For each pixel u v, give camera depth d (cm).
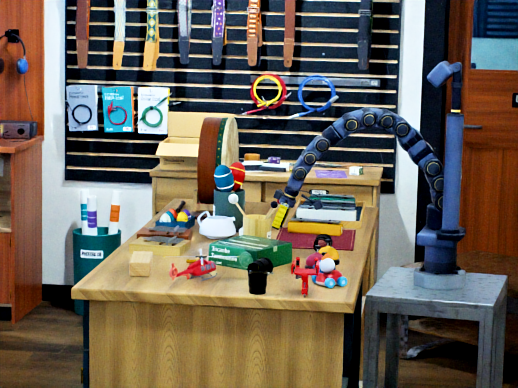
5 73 747.3
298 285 439.7
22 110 749.3
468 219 739.0
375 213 570.2
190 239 505.5
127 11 734.1
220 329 428.8
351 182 688.0
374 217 561.1
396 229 735.9
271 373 428.9
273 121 733.4
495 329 468.6
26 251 730.4
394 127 439.7
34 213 742.2
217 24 718.1
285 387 429.1
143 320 431.5
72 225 757.9
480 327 429.4
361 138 728.9
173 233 499.5
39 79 745.5
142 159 745.4
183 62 721.0
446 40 722.1
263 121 734.0
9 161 753.1
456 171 433.9
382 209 735.2
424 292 441.9
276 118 732.9
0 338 687.6
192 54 733.4
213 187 548.8
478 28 1077.9
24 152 719.3
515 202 734.5
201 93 735.9
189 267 439.8
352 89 727.0
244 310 426.9
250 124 735.1
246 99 733.4
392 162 728.8
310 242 505.9
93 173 750.0
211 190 549.8
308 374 427.5
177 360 432.1
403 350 664.7
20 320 722.6
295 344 426.6
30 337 690.6
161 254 479.8
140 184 749.6
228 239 473.9
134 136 744.0
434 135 723.4
